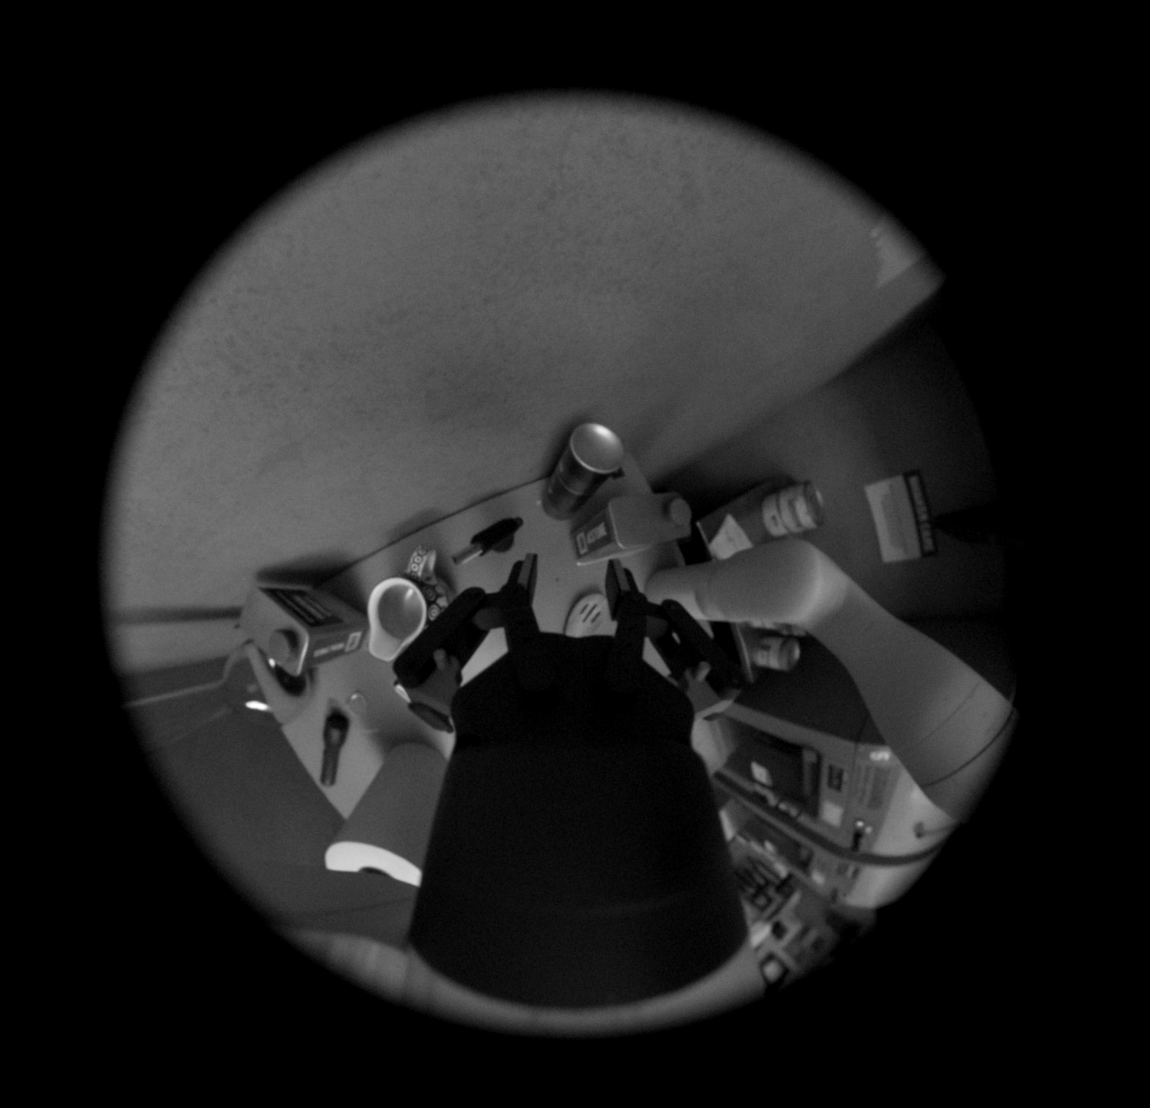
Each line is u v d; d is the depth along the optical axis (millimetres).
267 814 169
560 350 173
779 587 214
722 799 985
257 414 71
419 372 131
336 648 249
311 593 267
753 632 724
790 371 345
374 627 248
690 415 450
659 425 448
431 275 71
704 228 73
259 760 228
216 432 55
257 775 203
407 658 78
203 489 68
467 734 62
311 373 79
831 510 675
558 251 83
